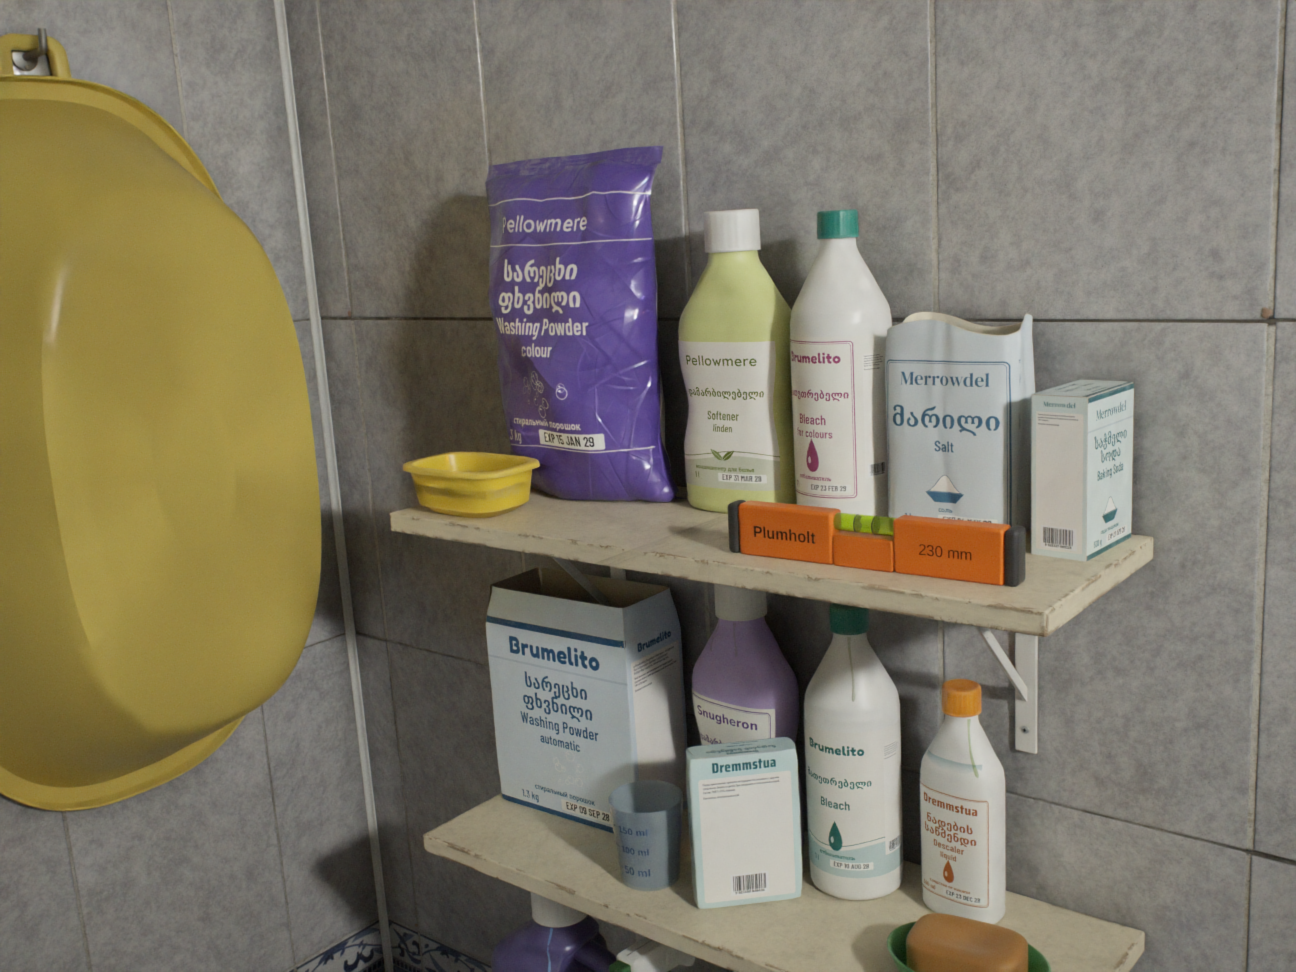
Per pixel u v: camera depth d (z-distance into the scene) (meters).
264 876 1.560
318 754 1.609
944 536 0.873
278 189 1.495
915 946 0.953
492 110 1.299
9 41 1.226
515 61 1.266
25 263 1.094
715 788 1.073
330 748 1.623
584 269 1.127
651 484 1.160
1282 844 0.945
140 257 1.145
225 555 1.243
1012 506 0.954
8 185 1.131
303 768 1.592
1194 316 0.911
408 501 1.509
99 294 1.118
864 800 1.071
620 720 1.204
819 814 1.092
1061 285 0.966
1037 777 1.061
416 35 1.346
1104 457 0.908
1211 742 0.964
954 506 0.972
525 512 1.165
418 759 1.597
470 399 1.405
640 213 1.107
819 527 0.930
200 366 1.204
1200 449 0.926
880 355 1.009
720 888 1.093
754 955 1.025
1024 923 1.047
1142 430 0.950
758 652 1.143
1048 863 1.070
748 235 1.065
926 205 1.022
